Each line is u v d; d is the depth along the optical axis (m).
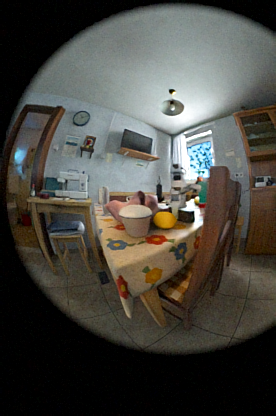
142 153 1.271
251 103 0.856
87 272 0.319
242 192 1.065
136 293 0.073
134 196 0.253
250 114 0.833
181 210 0.329
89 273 0.322
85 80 0.331
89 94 0.562
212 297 0.289
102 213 0.332
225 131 1.366
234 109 1.105
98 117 0.878
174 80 0.723
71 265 0.264
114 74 0.460
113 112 1.060
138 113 1.276
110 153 1.090
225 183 0.121
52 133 0.349
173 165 0.500
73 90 0.341
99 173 0.961
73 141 0.638
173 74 0.633
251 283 0.287
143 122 1.544
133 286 0.078
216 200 0.126
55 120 0.318
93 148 0.806
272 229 0.548
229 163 1.324
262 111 0.706
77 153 0.707
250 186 0.981
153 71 0.565
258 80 0.429
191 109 1.267
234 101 0.937
